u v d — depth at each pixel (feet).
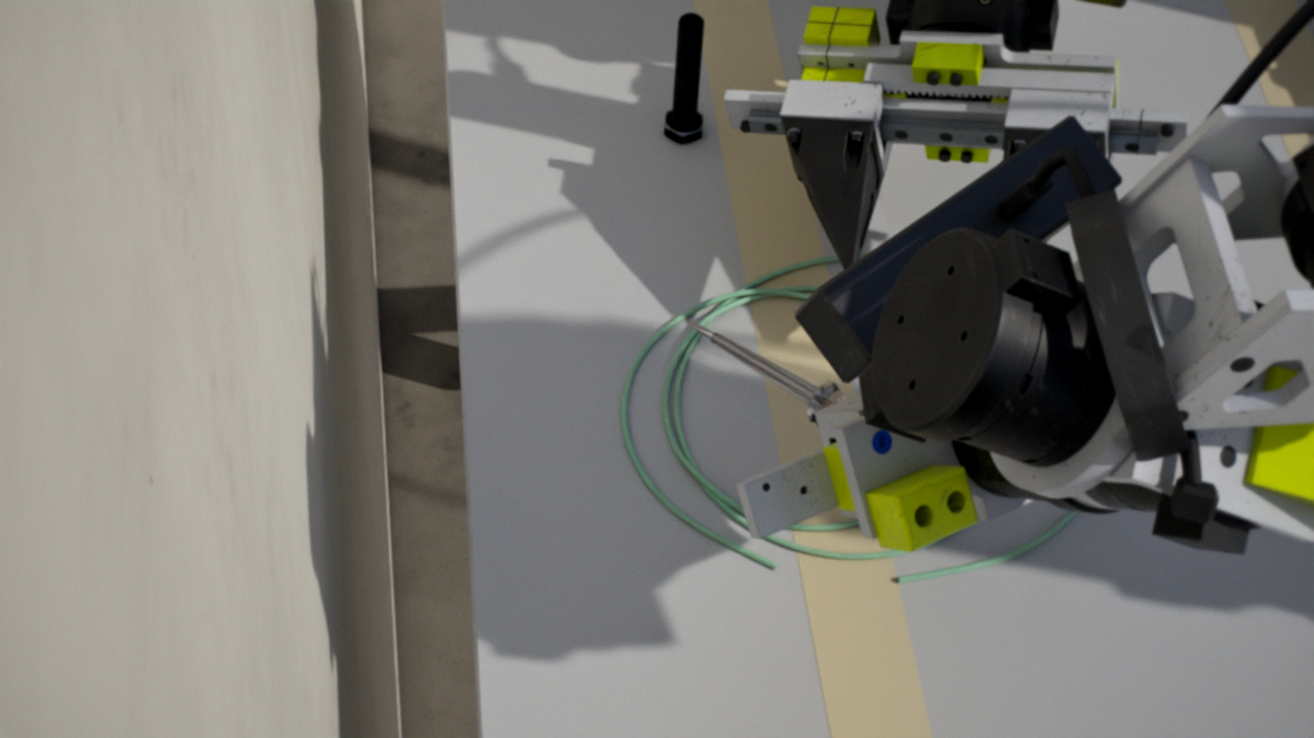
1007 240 1.768
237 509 1.534
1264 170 1.842
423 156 6.805
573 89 3.163
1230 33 3.332
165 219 1.234
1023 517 2.658
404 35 7.205
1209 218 1.770
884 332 1.900
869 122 2.703
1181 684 2.500
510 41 3.230
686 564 2.582
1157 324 1.825
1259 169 1.840
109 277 0.998
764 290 2.877
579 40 3.240
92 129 0.980
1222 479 1.854
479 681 2.454
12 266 0.765
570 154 3.066
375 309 6.007
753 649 2.503
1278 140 3.165
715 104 3.155
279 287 2.148
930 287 1.851
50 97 0.873
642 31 3.262
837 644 2.513
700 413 2.746
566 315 2.851
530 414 2.731
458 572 5.709
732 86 3.185
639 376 2.784
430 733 5.367
